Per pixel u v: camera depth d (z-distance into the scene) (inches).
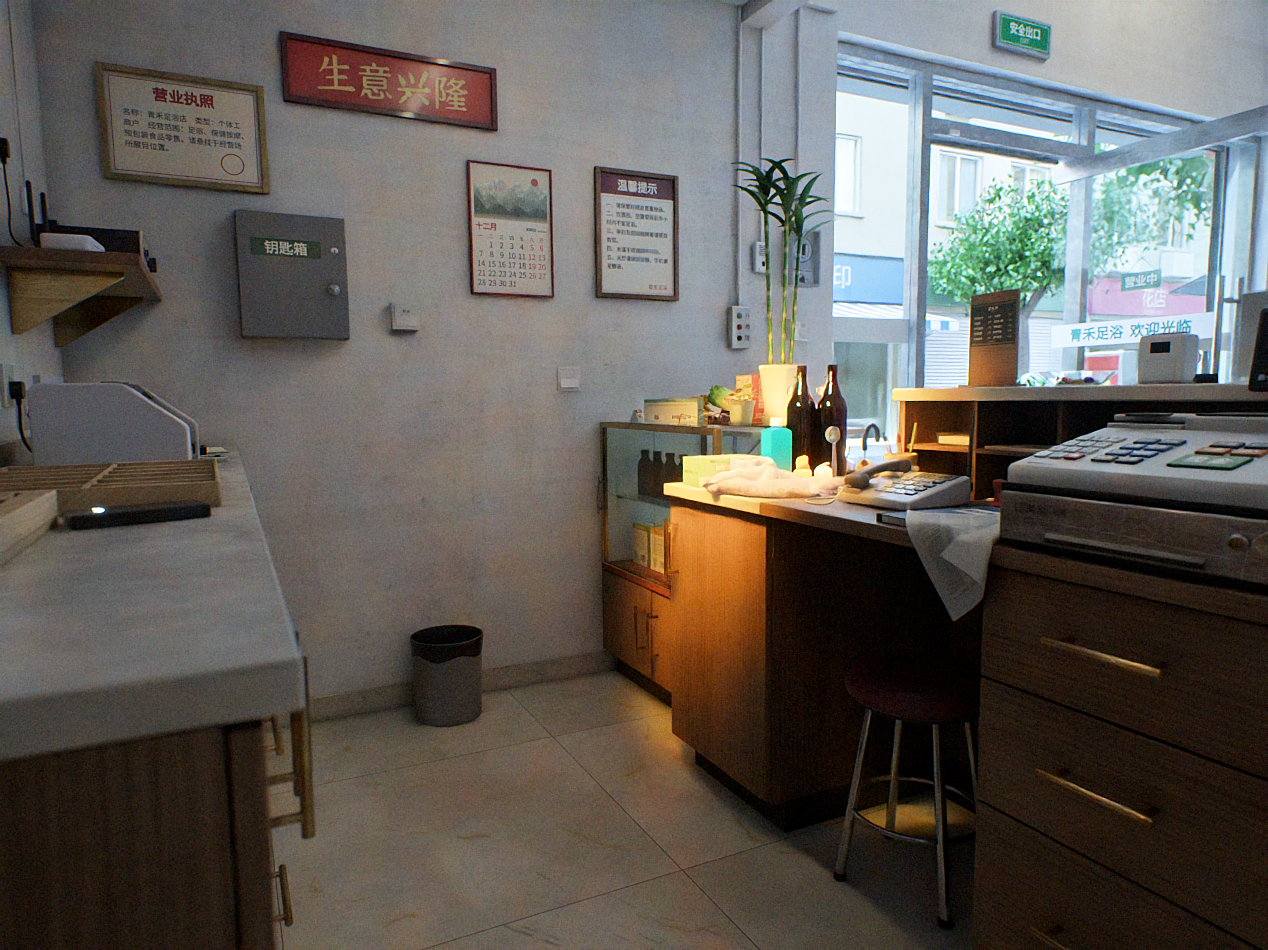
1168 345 61.38
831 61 131.59
